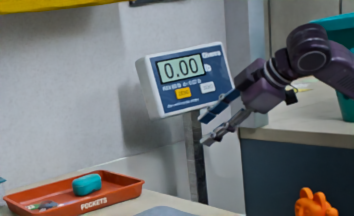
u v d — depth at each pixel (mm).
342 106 1389
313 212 1114
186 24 1416
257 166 1521
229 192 1559
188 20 1418
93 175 1086
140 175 1387
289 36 1037
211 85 1281
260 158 1505
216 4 1459
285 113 1625
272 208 1512
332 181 1334
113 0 1153
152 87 1215
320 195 1111
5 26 1165
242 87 1092
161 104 1214
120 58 1326
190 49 1274
